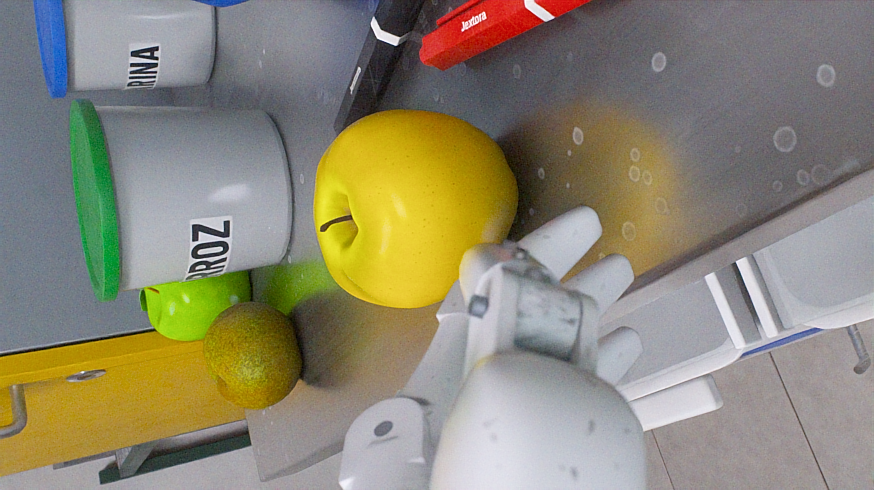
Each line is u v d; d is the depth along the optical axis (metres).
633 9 0.238
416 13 0.346
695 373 0.492
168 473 1.805
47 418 0.869
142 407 0.974
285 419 0.601
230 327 0.521
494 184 0.271
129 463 1.527
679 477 1.456
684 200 0.230
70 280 0.716
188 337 0.609
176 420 1.148
